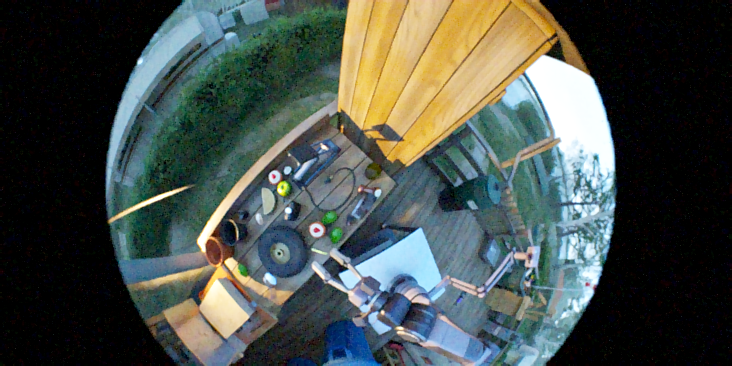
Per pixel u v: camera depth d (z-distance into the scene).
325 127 0.809
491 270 1.744
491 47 0.127
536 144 0.562
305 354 0.998
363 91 0.552
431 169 1.891
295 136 0.672
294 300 1.229
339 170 0.766
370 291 0.184
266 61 1.628
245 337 0.473
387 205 1.666
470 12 0.088
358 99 0.615
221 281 0.513
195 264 0.362
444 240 1.709
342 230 0.702
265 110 2.124
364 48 0.364
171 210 1.187
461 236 1.759
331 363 0.564
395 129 0.608
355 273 0.242
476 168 1.309
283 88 2.226
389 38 0.284
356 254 1.272
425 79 0.334
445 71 0.270
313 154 0.590
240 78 1.326
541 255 1.799
